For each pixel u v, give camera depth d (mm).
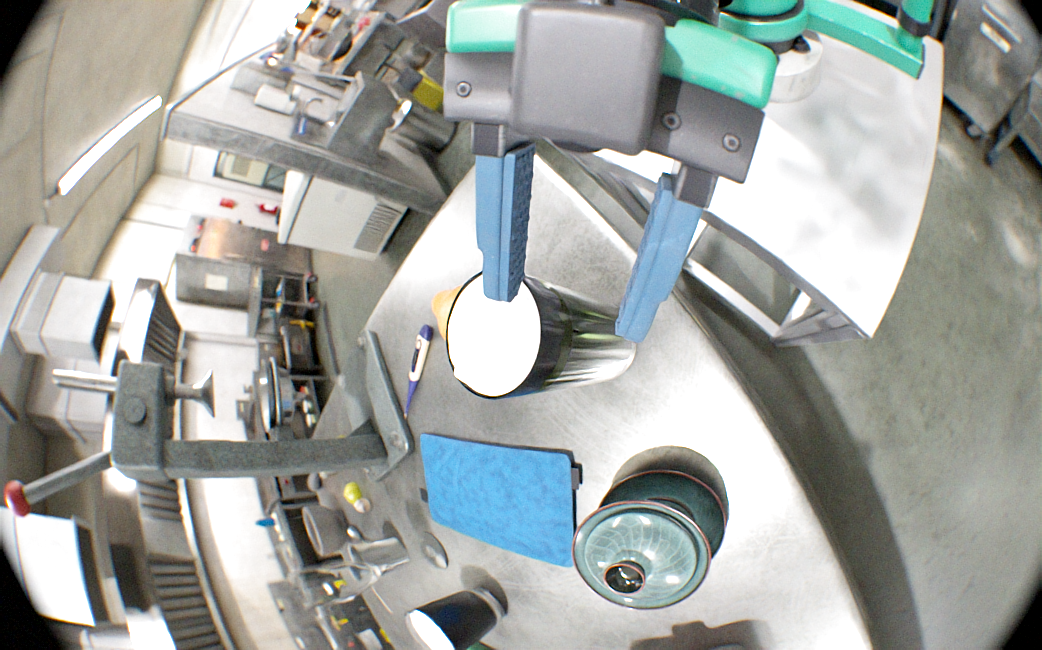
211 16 1376
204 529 1233
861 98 150
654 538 153
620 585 147
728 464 193
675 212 79
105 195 1074
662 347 238
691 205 76
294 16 2208
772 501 164
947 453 320
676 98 54
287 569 1584
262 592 1250
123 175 1362
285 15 2203
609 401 258
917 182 122
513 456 291
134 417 138
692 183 71
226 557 1229
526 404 305
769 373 851
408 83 1829
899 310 551
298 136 1013
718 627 151
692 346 224
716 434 203
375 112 1136
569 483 258
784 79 180
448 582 351
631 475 237
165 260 2201
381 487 460
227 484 1715
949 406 356
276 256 3104
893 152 137
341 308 2730
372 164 1341
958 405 326
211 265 2323
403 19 1460
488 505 288
